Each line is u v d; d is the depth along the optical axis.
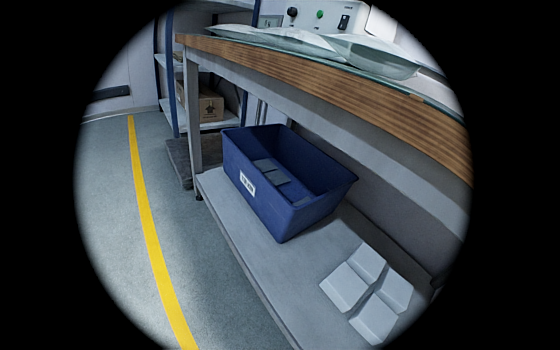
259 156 0.915
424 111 0.091
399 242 0.691
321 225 0.679
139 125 1.336
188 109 0.583
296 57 0.154
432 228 0.575
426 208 0.119
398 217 0.675
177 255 0.651
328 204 0.610
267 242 0.578
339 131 0.163
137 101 1.456
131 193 0.821
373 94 0.112
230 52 0.240
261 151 0.902
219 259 0.677
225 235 0.601
